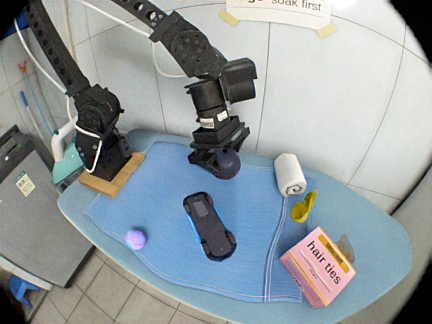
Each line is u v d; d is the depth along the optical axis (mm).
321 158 394
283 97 345
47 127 914
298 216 290
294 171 314
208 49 217
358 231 253
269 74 326
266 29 264
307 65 277
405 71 156
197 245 273
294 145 409
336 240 251
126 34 372
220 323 688
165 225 303
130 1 163
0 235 331
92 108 265
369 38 171
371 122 271
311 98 317
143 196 354
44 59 581
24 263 442
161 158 446
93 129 282
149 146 487
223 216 314
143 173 406
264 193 349
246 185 367
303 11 206
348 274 167
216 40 318
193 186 372
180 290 216
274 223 295
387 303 186
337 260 189
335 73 257
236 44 309
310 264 194
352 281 184
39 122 884
